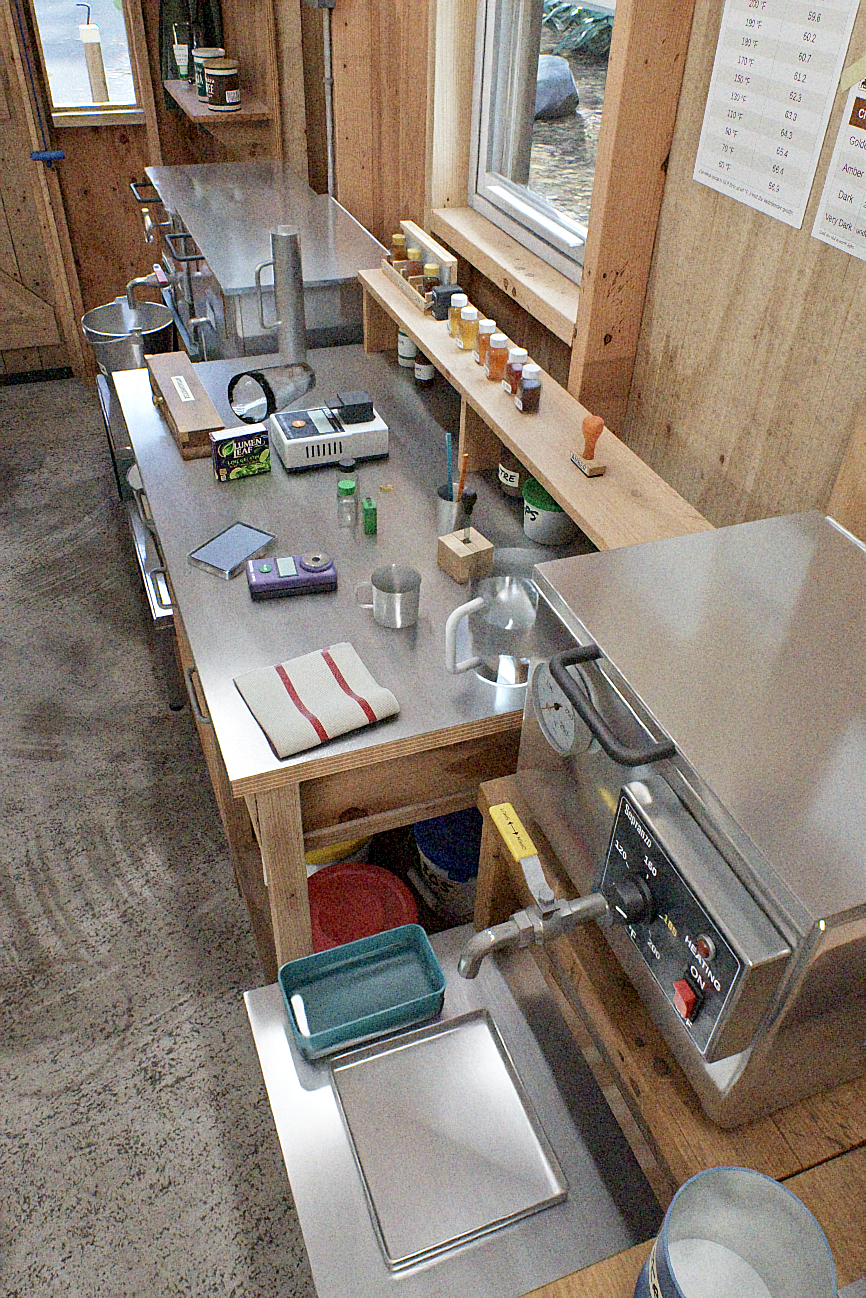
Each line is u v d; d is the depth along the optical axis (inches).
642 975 31.27
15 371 147.89
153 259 144.70
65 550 115.15
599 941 35.00
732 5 42.69
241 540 53.50
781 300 43.67
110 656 100.52
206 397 63.73
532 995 44.50
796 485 45.26
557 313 56.31
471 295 76.14
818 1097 30.82
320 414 61.75
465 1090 40.88
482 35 64.05
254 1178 61.70
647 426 56.20
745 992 23.34
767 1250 25.92
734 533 34.14
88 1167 61.91
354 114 88.34
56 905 76.97
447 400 68.95
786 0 39.73
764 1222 25.46
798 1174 29.02
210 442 58.10
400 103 81.88
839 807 24.37
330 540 54.63
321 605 49.94
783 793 24.68
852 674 28.39
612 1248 36.52
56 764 88.63
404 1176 38.16
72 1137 63.30
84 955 73.61
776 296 43.92
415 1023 43.01
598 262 51.32
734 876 24.54
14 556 113.88
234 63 102.97
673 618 30.22
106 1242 58.64
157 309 110.06
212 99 104.57
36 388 148.28
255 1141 63.46
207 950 74.26
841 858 23.12
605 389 56.51
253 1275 57.52
